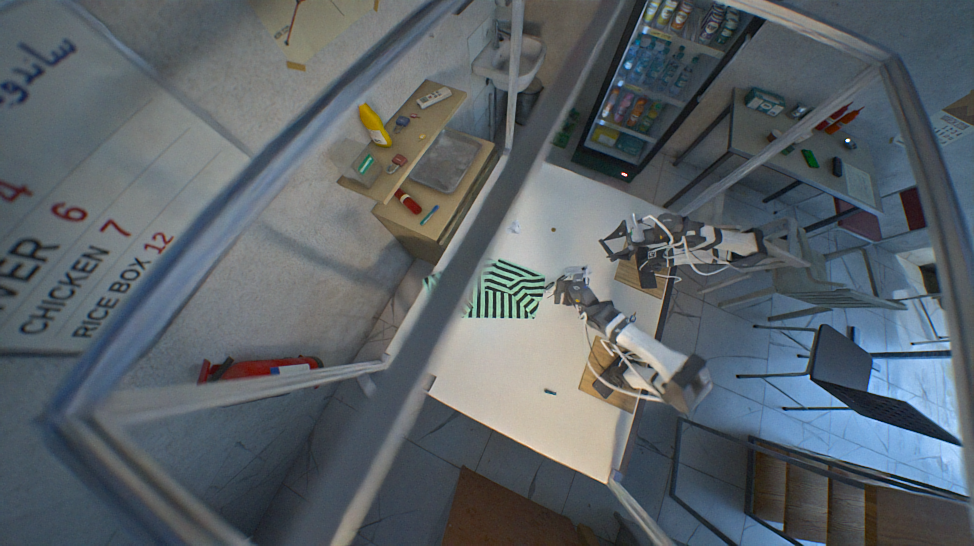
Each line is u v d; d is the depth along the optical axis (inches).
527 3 67.51
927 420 30.74
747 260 27.94
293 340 41.28
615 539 51.20
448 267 8.54
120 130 15.61
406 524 51.72
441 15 16.44
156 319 8.93
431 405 60.57
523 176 9.95
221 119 21.38
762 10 18.60
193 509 6.91
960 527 21.76
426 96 42.24
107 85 14.18
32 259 13.62
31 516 16.72
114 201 16.68
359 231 46.19
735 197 84.71
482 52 58.17
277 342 38.16
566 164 87.80
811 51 49.75
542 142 10.61
